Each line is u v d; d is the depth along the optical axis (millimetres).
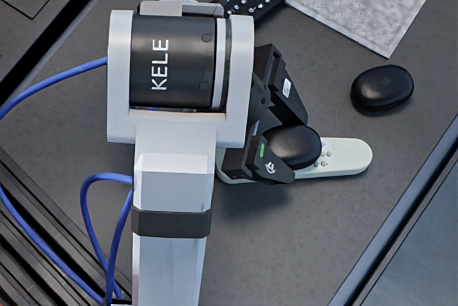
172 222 557
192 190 538
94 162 959
